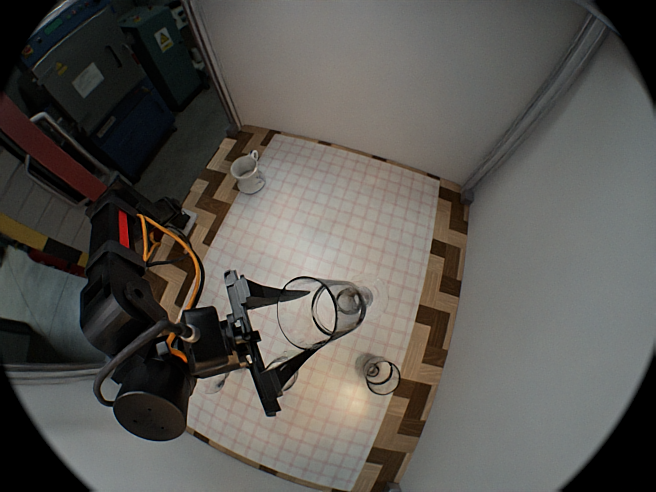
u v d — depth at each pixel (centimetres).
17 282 121.6
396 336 55.6
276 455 42.6
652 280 9.2
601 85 17.9
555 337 22.7
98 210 23.7
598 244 19.4
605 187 19.1
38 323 109.2
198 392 48.6
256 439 44.3
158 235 76.2
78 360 104.0
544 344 24.3
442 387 47.5
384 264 63.3
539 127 37.8
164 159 175.7
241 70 60.6
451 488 23.6
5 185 23.1
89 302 14.8
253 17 43.0
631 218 13.9
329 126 73.3
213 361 13.0
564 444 11.6
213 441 43.1
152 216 33.7
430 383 50.2
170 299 58.8
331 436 45.2
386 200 71.3
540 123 37.4
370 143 74.1
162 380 13.1
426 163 72.3
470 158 62.0
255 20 43.7
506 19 25.5
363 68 49.8
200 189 73.6
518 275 37.2
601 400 10.4
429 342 54.7
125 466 20.6
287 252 64.8
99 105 100.0
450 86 45.1
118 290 15.5
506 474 16.4
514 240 41.8
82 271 74.7
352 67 50.6
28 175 28.3
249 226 67.9
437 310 58.0
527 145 42.4
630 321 11.0
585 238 22.2
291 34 46.0
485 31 29.9
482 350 39.6
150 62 141.0
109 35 80.5
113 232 20.9
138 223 32.2
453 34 33.7
